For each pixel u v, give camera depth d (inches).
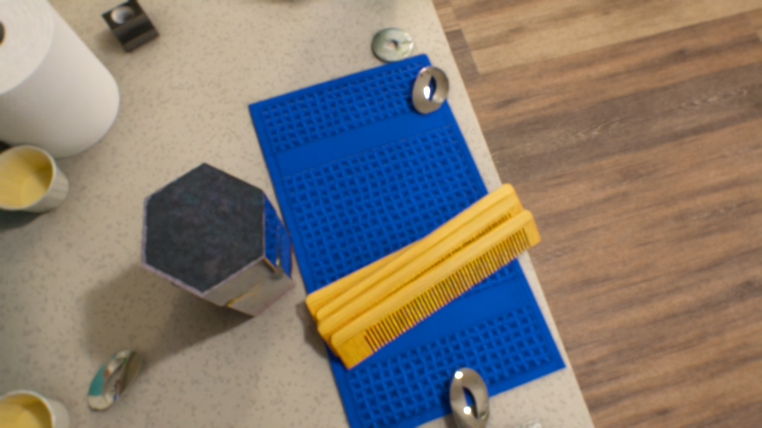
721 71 61.59
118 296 16.15
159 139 17.81
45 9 14.60
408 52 18.92
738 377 50.90
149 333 15.84
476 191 17.43
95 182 17.28
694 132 59.02
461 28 62.50
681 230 55.39
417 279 15.70
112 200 17.10
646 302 52.93
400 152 17.79
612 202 56.16
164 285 16.30
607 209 55.90
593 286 53.29
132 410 15.16
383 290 15.55
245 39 19.12
